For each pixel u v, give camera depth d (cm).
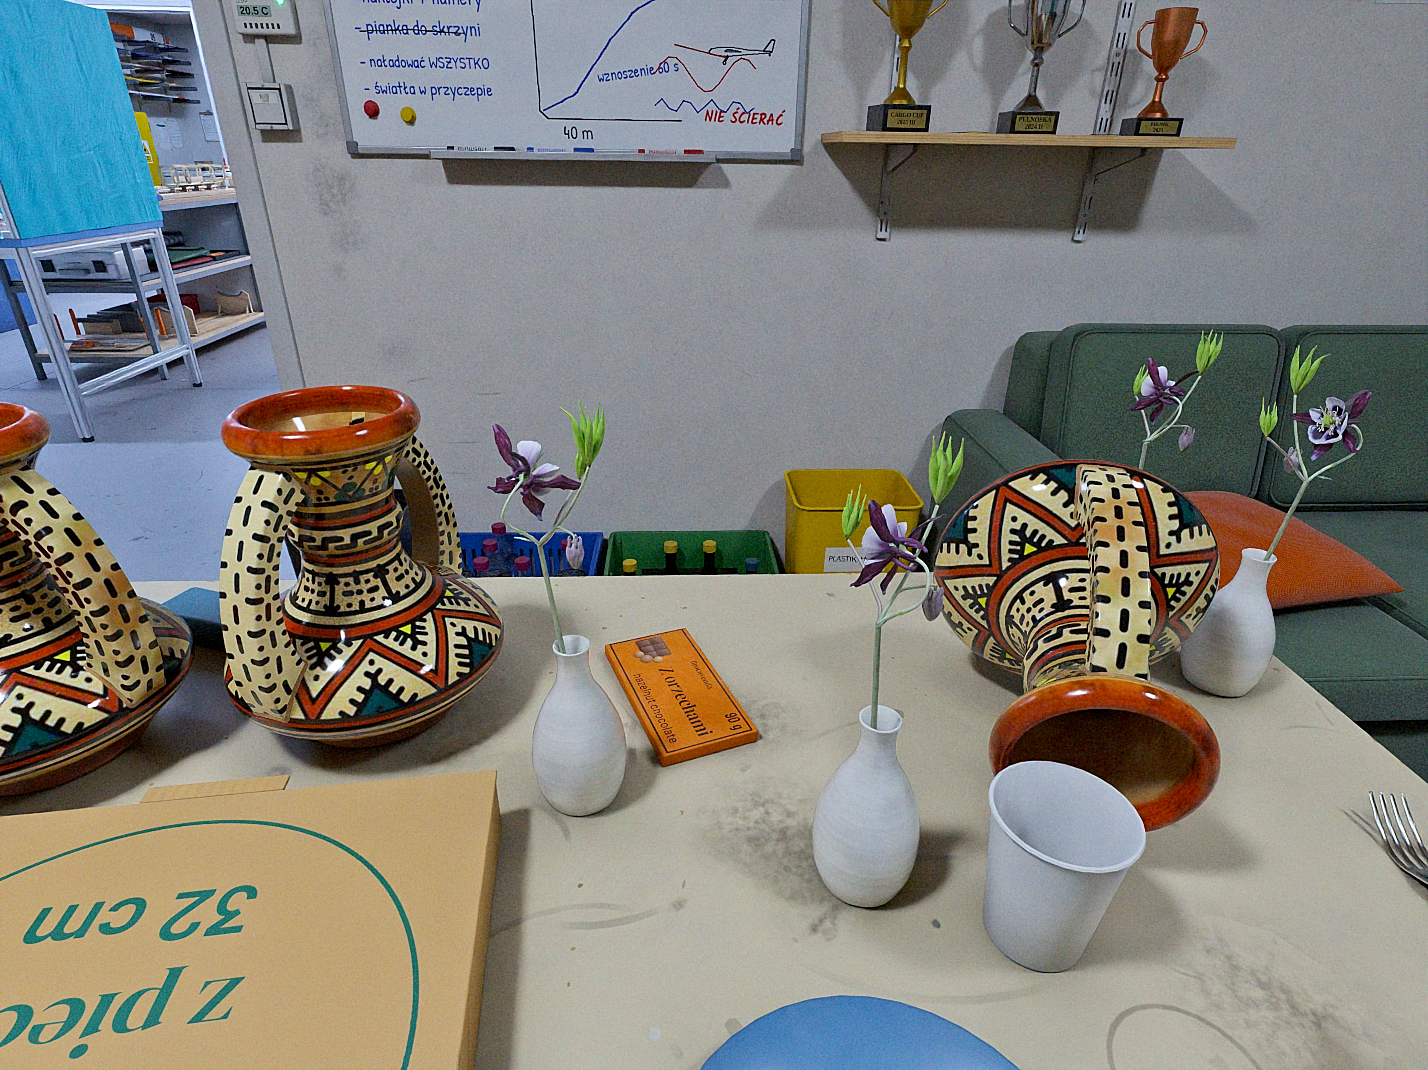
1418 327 164.0
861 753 42.9
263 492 47.4
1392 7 157.5
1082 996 40.9
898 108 146.8
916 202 169.2
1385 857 49.4
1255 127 166.0
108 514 266.0
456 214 165.7
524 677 64.9
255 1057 33.4
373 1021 34.9
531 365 180.5
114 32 819.2
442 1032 34.5
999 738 44.9
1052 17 143.4
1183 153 167.5
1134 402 160.7
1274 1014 40.2
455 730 58.9
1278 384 164.6
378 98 154.7
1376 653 125.7
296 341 175.6
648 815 51.7
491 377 181.3
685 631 69.5
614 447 190.2
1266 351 160.1
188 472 300.9
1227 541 136.3
